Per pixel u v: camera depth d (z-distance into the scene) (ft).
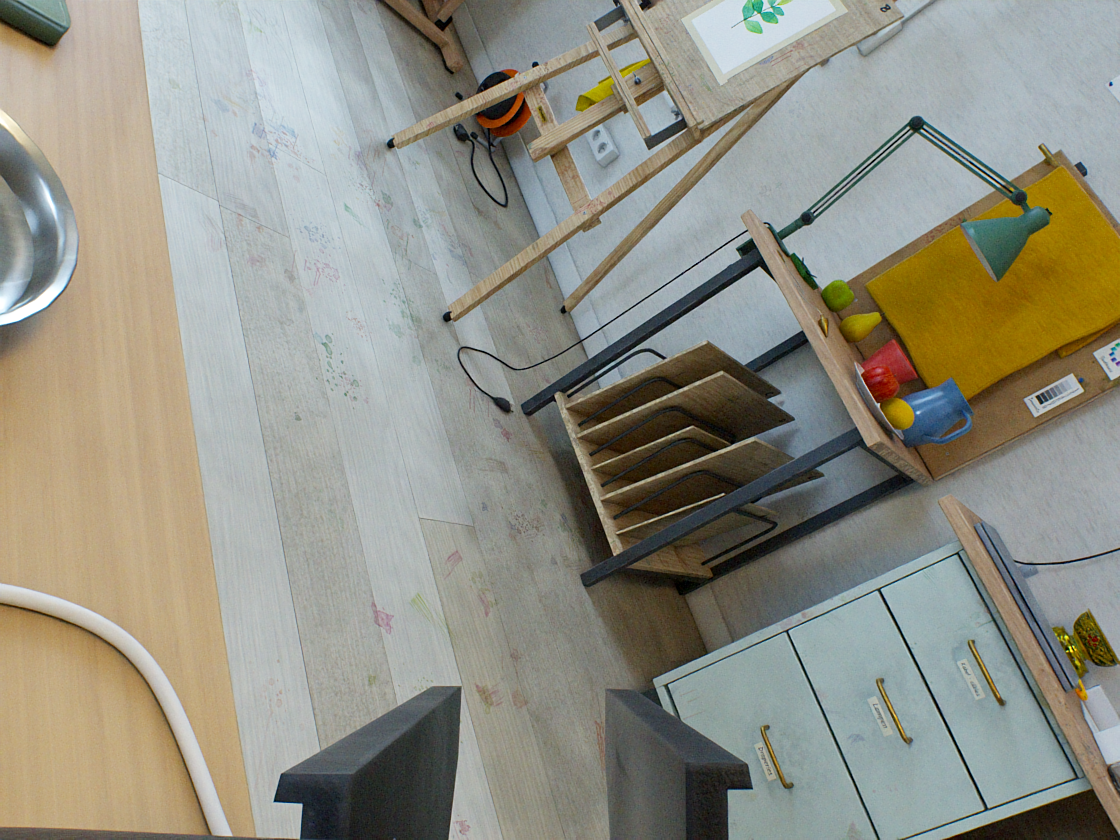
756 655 5.602
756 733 5.494
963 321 6.706
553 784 4.938
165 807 0.622
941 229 7.108
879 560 7.016
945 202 7.345
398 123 8.147
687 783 0.197
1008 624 4.751
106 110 0.970
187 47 5.820
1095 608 6.092
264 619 3.881
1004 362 6.456
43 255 0.746
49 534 0.659
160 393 0.824
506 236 8.941
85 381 0.760
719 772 0.198
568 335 8.920
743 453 6.119
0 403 0.680
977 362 6.565
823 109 8.188
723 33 6.504
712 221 8.605
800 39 6.223
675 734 0.250
